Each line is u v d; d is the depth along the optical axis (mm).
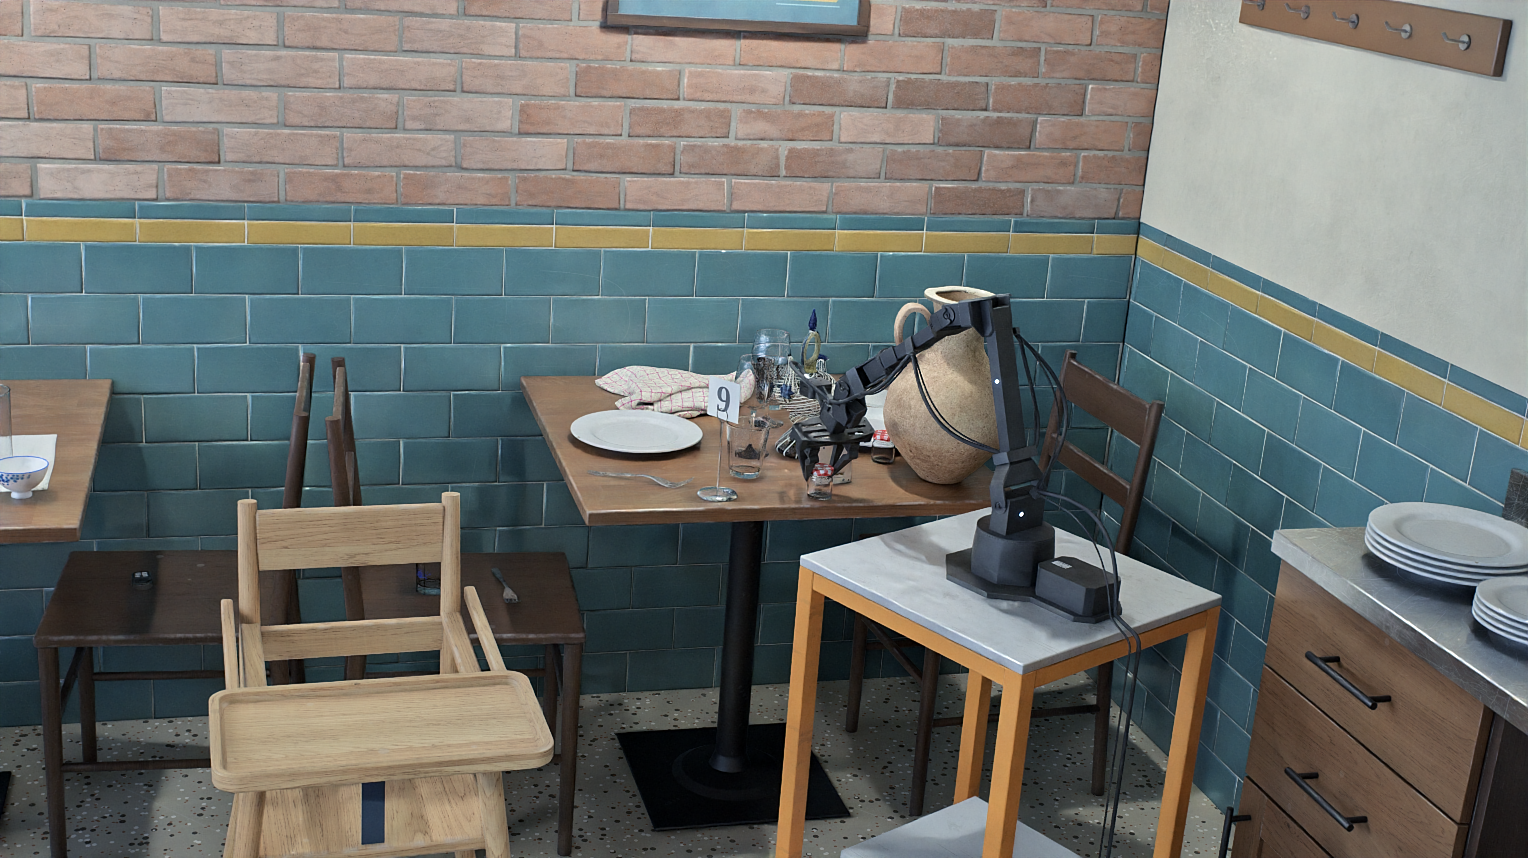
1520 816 2370
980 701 3240
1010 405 2790
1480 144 2921
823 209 3831
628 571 3973
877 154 3827
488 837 2382
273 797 2444
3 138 3357
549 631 3256
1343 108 3284
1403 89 3113
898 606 2711
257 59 3432
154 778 3560
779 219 3811
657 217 3739
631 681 4060
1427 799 2439
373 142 3539
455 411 3753
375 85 3507
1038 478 2824
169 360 3564
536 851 3407
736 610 3588
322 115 3497
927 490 3260
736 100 3708
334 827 2383
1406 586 2564
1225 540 3706
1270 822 2812
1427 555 2577
